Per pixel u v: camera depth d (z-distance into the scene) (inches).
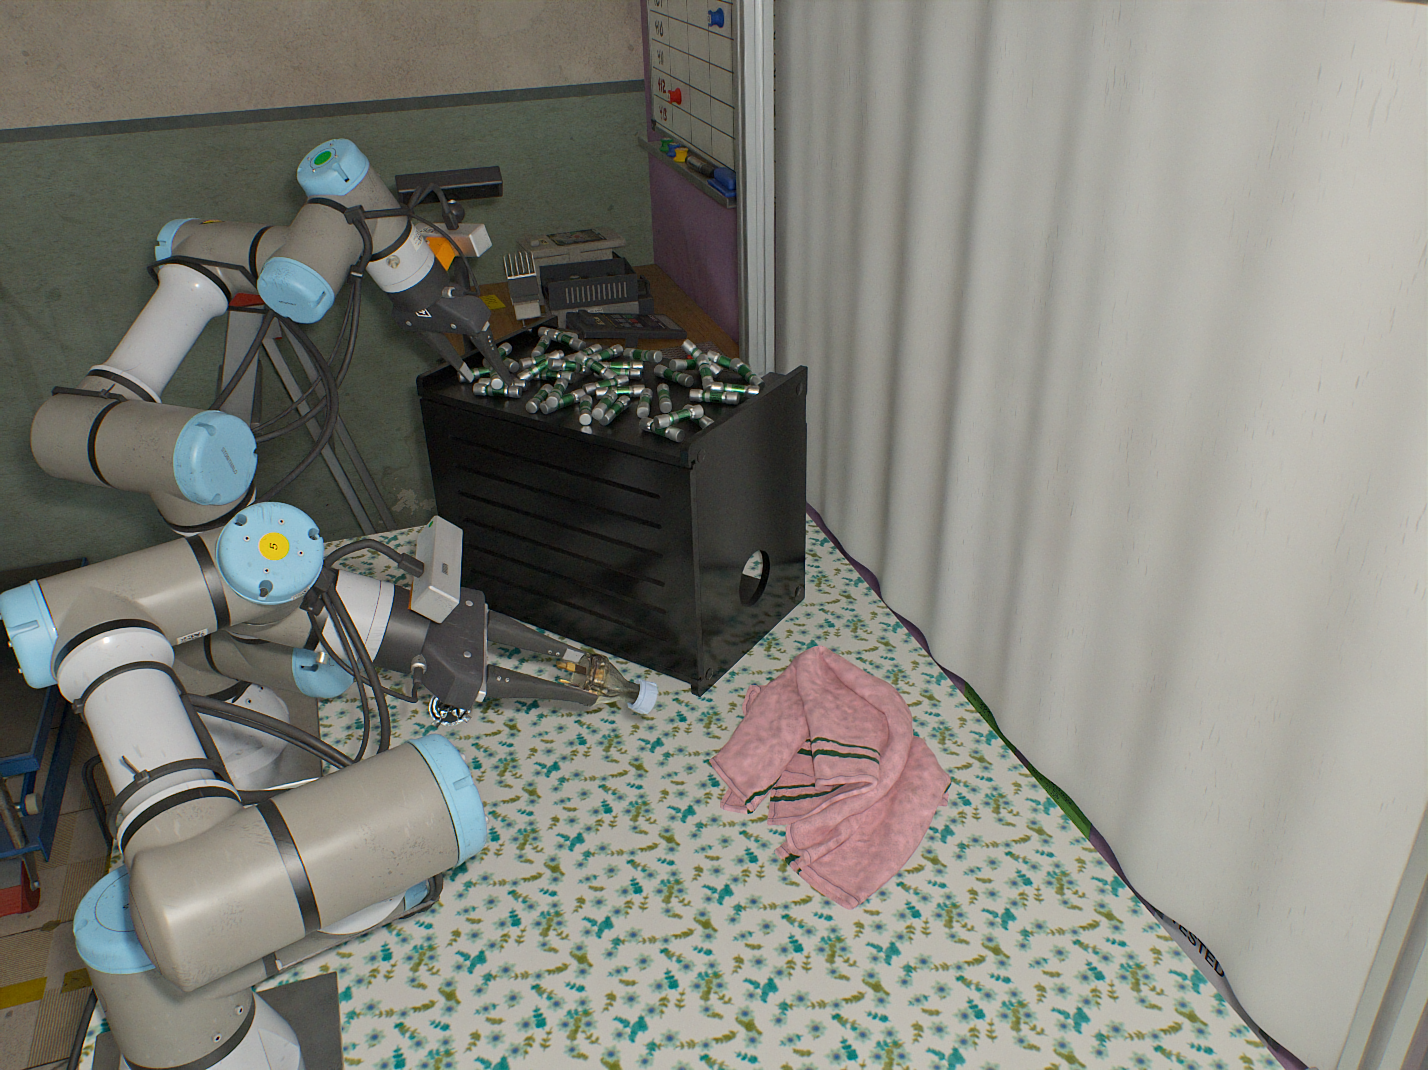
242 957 23.72
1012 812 45.03
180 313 41.04
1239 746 35.69
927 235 47.69
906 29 46.85
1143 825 40.40
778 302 65.85
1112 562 40.04
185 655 44.72
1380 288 27.91
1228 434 33.21
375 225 43.31
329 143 42.69
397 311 48.08
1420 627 28.29
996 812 45.05
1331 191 28.42
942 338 48.55
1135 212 35.44
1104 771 42.91
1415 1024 27.95
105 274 95.80
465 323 46.88
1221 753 36.37
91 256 94.88
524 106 99.94
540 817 45.46
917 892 41.67
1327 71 27.87
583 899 41.79
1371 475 29.07
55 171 91.40
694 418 47.96
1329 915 33.05
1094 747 43.27
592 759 48.33
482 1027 37.28
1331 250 28.79
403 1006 38.05
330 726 50.64
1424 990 27.51
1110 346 37.73
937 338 48.88
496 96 98.89
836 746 45.12
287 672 43.11
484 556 55.63
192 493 36.88
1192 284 33.80
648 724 50.20
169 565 28.72
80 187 92.43
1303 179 29.09
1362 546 29.62
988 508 47.49
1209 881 38.40
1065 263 39.24
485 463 52.75
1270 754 34.56
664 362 55.06
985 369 45.42
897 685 52.12
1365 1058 29.85
